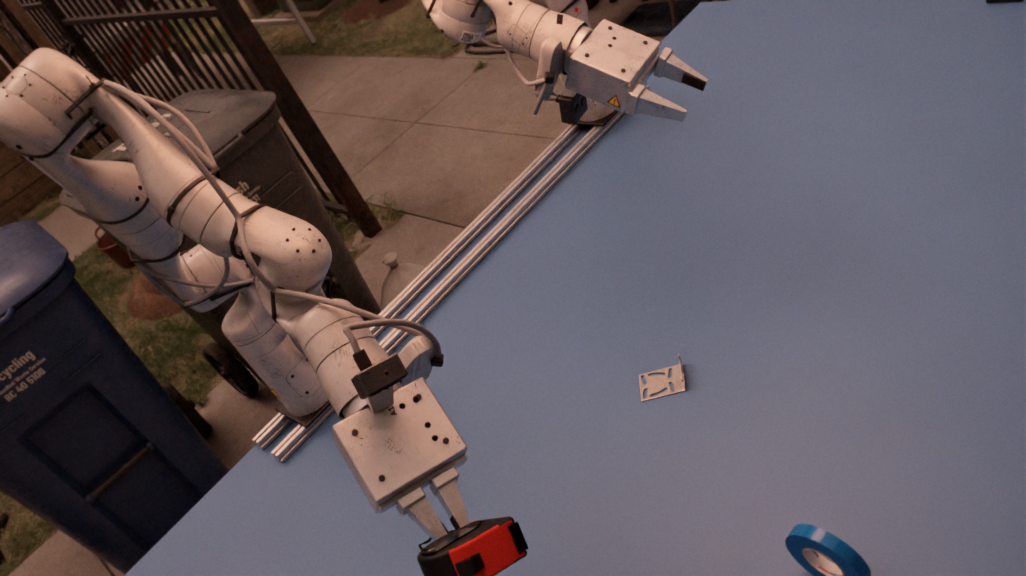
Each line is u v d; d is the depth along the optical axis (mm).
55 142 904
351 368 854
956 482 913
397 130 4596
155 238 1110
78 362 2411
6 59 6555
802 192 1375
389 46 5722
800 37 1742
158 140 913
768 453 1037
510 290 1505
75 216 5770
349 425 838
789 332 1167
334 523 1255
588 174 1686
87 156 6648
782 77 1657
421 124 4523
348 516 1254
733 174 1488
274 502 1345
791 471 1006
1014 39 1444
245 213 895
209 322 2869
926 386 1016
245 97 2628
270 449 1450
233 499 1392
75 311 2382
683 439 1106
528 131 3956
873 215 1269
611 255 1460
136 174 1060
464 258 1605
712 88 1735
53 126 896
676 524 1016
